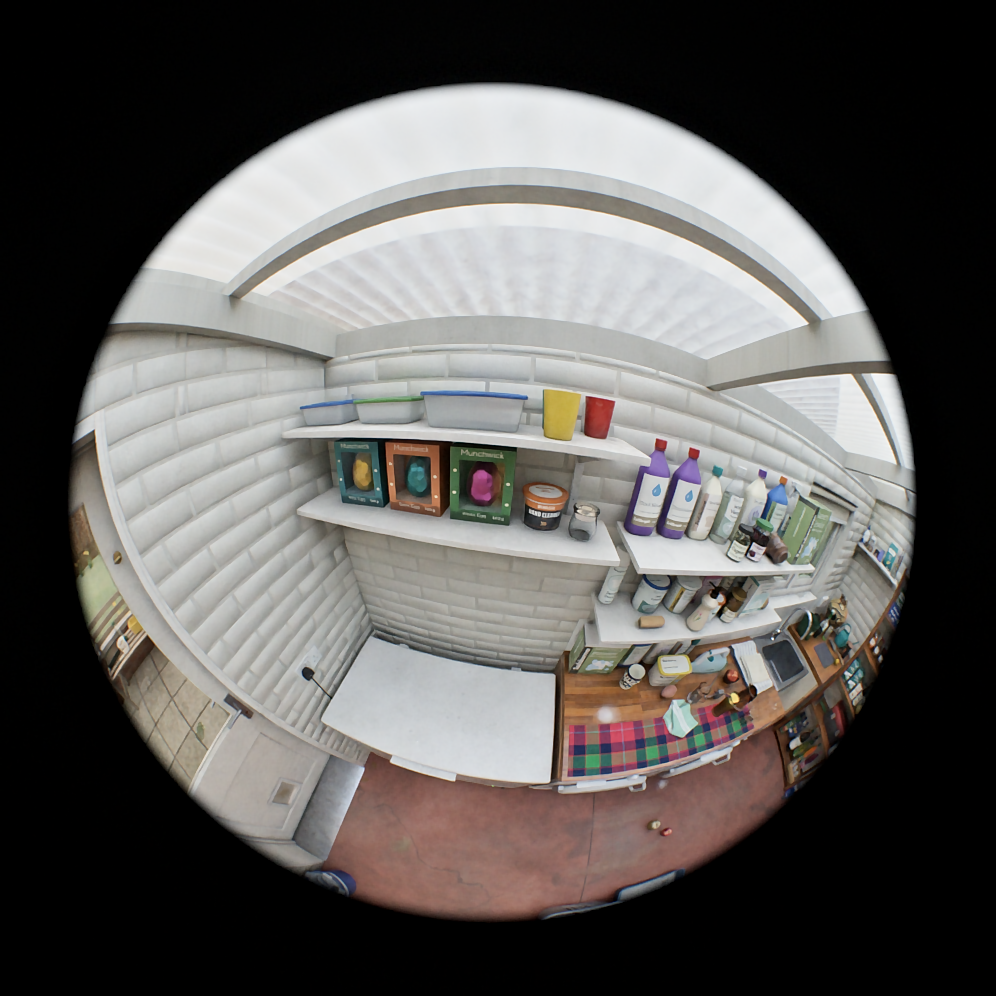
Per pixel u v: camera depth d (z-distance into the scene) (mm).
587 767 493
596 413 525
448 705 787
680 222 109
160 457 186
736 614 567
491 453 576
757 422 488
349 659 936
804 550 411
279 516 584
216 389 298
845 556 483
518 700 827
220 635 327
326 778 658
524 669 1121
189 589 261
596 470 669
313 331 507
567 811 646
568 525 666
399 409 684
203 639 267
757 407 474
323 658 754
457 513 651
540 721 733
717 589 547
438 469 610
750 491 524
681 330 474
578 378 578
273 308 365
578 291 1519
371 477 676
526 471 705
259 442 475
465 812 668
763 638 820
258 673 421
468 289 500
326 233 170
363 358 631
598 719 674
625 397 576
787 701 465
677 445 593
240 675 351
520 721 736
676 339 527
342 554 923
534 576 852
